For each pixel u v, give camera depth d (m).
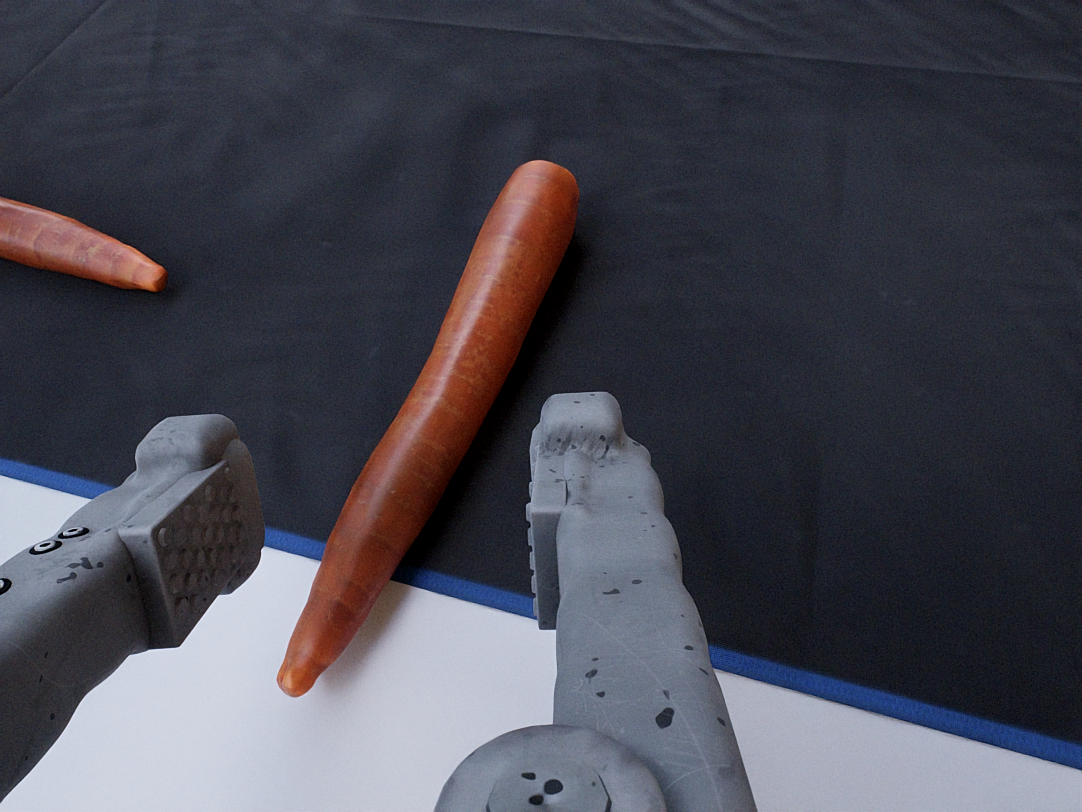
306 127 0.288
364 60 0.311
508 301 0.202
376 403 0.212
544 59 0.302
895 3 0.306
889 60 0.285
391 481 0.175
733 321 0.220
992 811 0.148
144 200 0.270
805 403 0.202
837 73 0.283
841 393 0.203
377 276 0.241
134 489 0.128
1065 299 0.216
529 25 0.317
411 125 0.284
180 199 0.269
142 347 0.231
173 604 0.113
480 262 0.208
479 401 0.192
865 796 0.151
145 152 0.286
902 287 0.223
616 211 0.250
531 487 0.116
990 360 0.206
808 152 0.259
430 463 0.180
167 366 0.226
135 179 0.277
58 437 0.214
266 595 0.183
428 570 0.183
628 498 0.112
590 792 0.054
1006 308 0.216
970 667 0.162
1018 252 0.227
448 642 0.174
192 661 0.176
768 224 0.241
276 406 0.214
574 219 0.227
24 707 0.086
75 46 0.333
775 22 0.305
